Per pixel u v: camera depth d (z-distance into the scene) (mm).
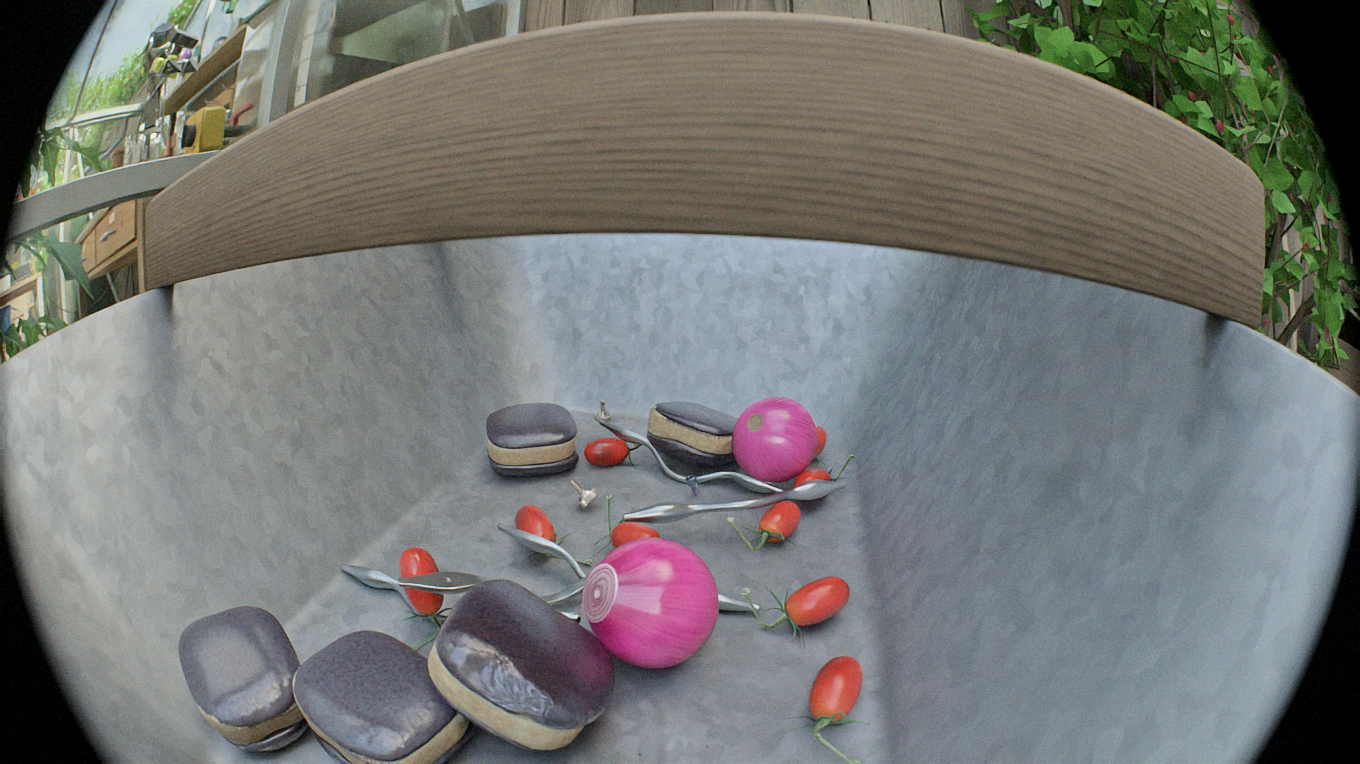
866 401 562
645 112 138
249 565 249
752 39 125
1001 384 303
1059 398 231
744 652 295
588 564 374
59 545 91
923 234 134
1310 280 517
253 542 260
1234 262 100
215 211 183
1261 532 66
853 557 381
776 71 127
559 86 139
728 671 280
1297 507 51
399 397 455
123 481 164
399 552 368
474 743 215
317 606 288
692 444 485
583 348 667
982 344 355
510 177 151
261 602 246
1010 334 316
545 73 138
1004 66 110
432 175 156
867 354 588
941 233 132
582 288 676
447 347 545
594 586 271
